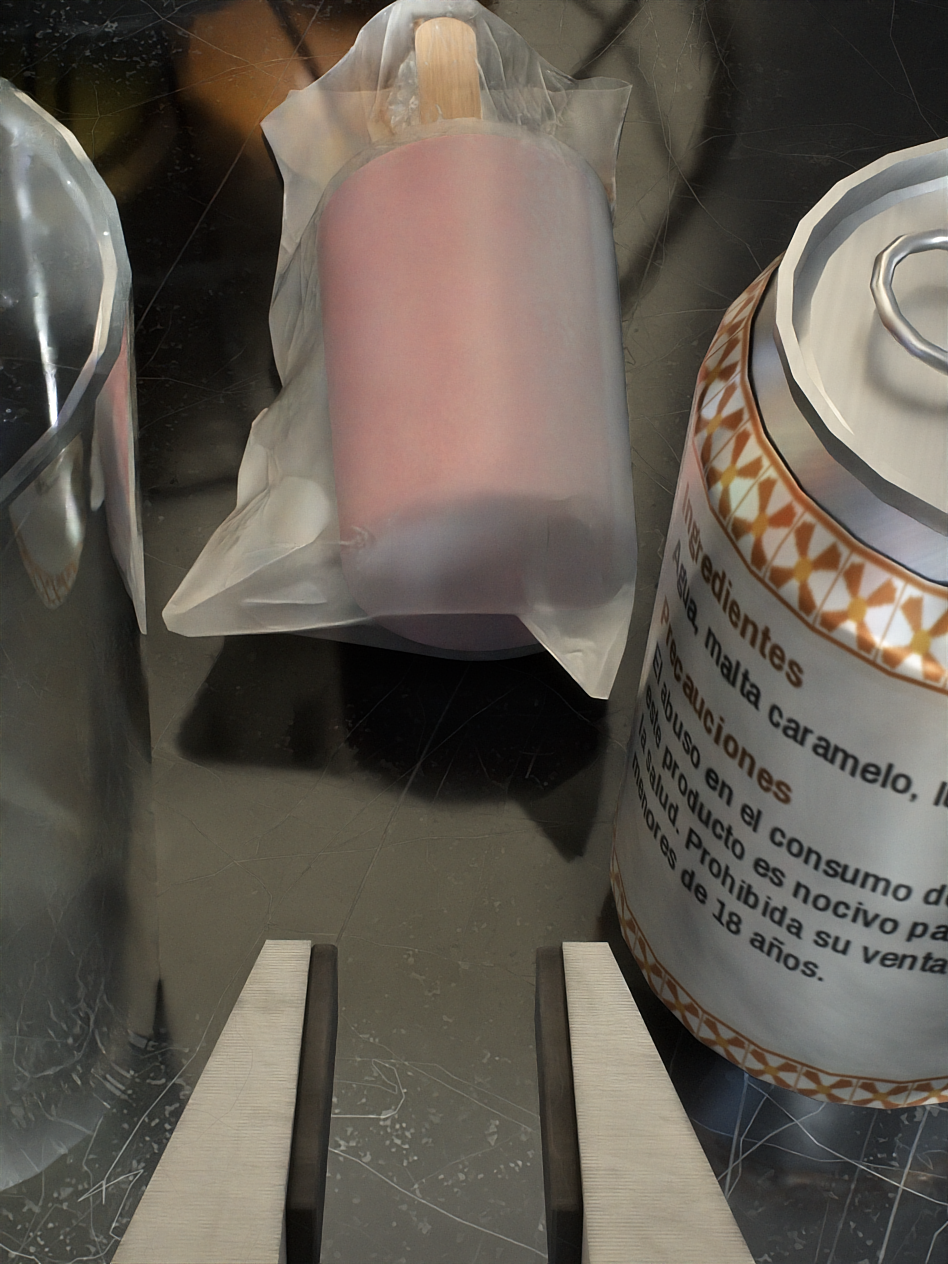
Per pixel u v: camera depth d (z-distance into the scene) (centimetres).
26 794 33.8
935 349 22.8
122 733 34.5
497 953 32.7
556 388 33.3
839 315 23.7
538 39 43.7
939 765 23.8
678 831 28.0
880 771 24.3
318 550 32.9
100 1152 30.7
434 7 44.1
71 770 34.1
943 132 42.8
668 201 41.4
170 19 43.6
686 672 26.2
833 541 22.8
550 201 35.2
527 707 35.1
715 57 43.6
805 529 23.0
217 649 35.4
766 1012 29.0
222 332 39.1
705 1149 31.1
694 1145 16.0
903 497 22.1
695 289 40.2
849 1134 31.3
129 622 35.6
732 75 43.4
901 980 27.4
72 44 43.0
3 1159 30.6
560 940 32.8
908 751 23.8
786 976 28.1
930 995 27.6
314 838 33.6
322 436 37.1
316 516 33.2
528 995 32.3
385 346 33.9
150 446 37.6
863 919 26.5
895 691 23.2
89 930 32.6
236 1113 16.3
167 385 38.4
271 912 32.9
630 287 40.1
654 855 29.1
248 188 41.1
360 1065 31.6
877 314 23.7
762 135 42.5
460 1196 30.6
